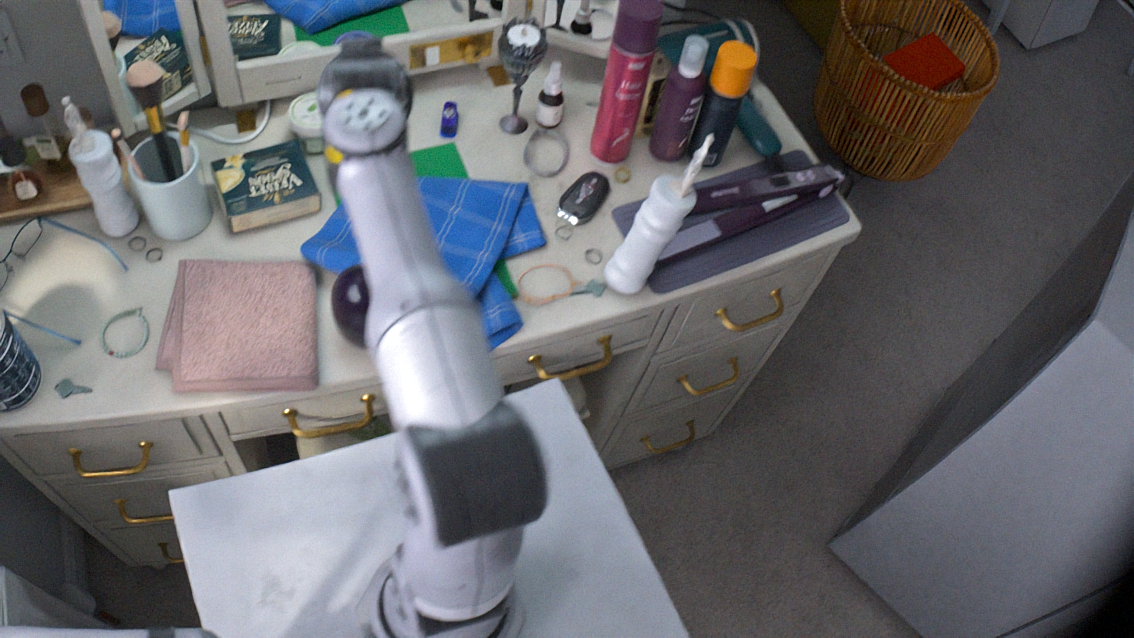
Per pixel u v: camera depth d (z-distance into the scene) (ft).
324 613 2.115
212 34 3.191
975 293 5.085
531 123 3.464
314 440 3.379
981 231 5.514
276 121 3.540
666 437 4.053
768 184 2.850
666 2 3.776
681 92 2.999
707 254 2.885
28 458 2.738
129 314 2.831
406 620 1.556
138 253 3.038
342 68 1.684
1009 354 3.232
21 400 2.504
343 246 2.935
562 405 2.634
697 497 4.326
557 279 2.877
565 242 2.998
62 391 2.575
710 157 3.156
